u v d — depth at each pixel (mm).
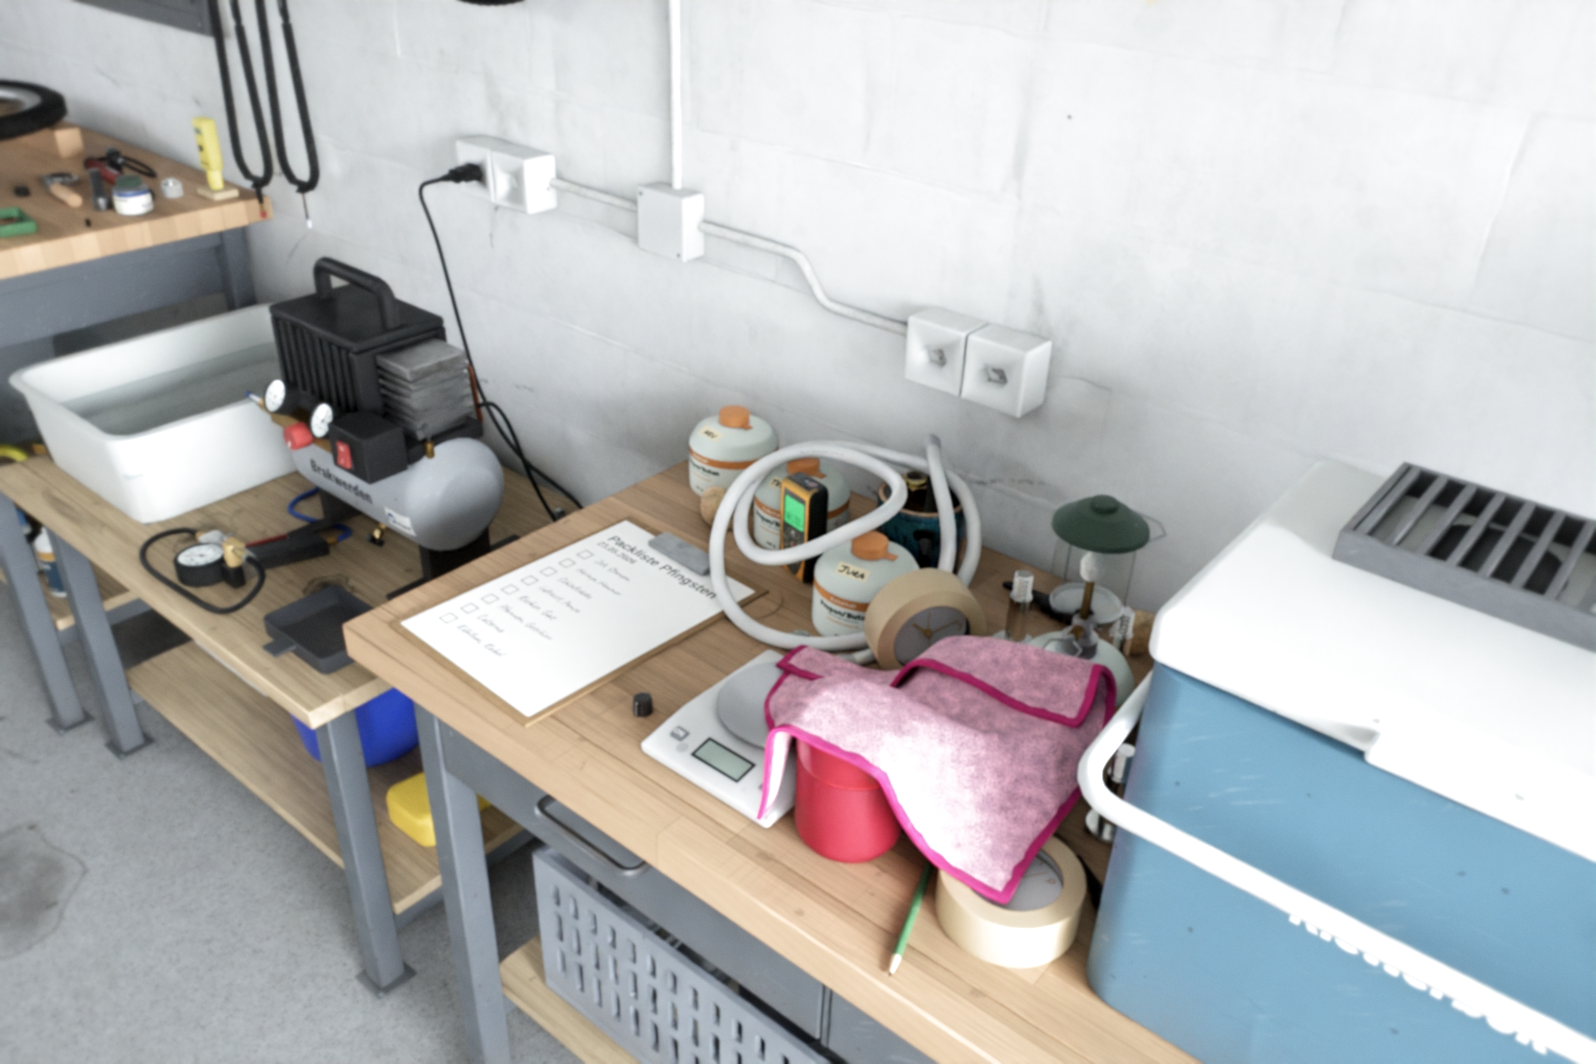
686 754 1082
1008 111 1234
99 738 2261
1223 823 758
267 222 2254
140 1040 1727
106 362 2011
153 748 2243
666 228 1542
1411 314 1064
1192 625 723
